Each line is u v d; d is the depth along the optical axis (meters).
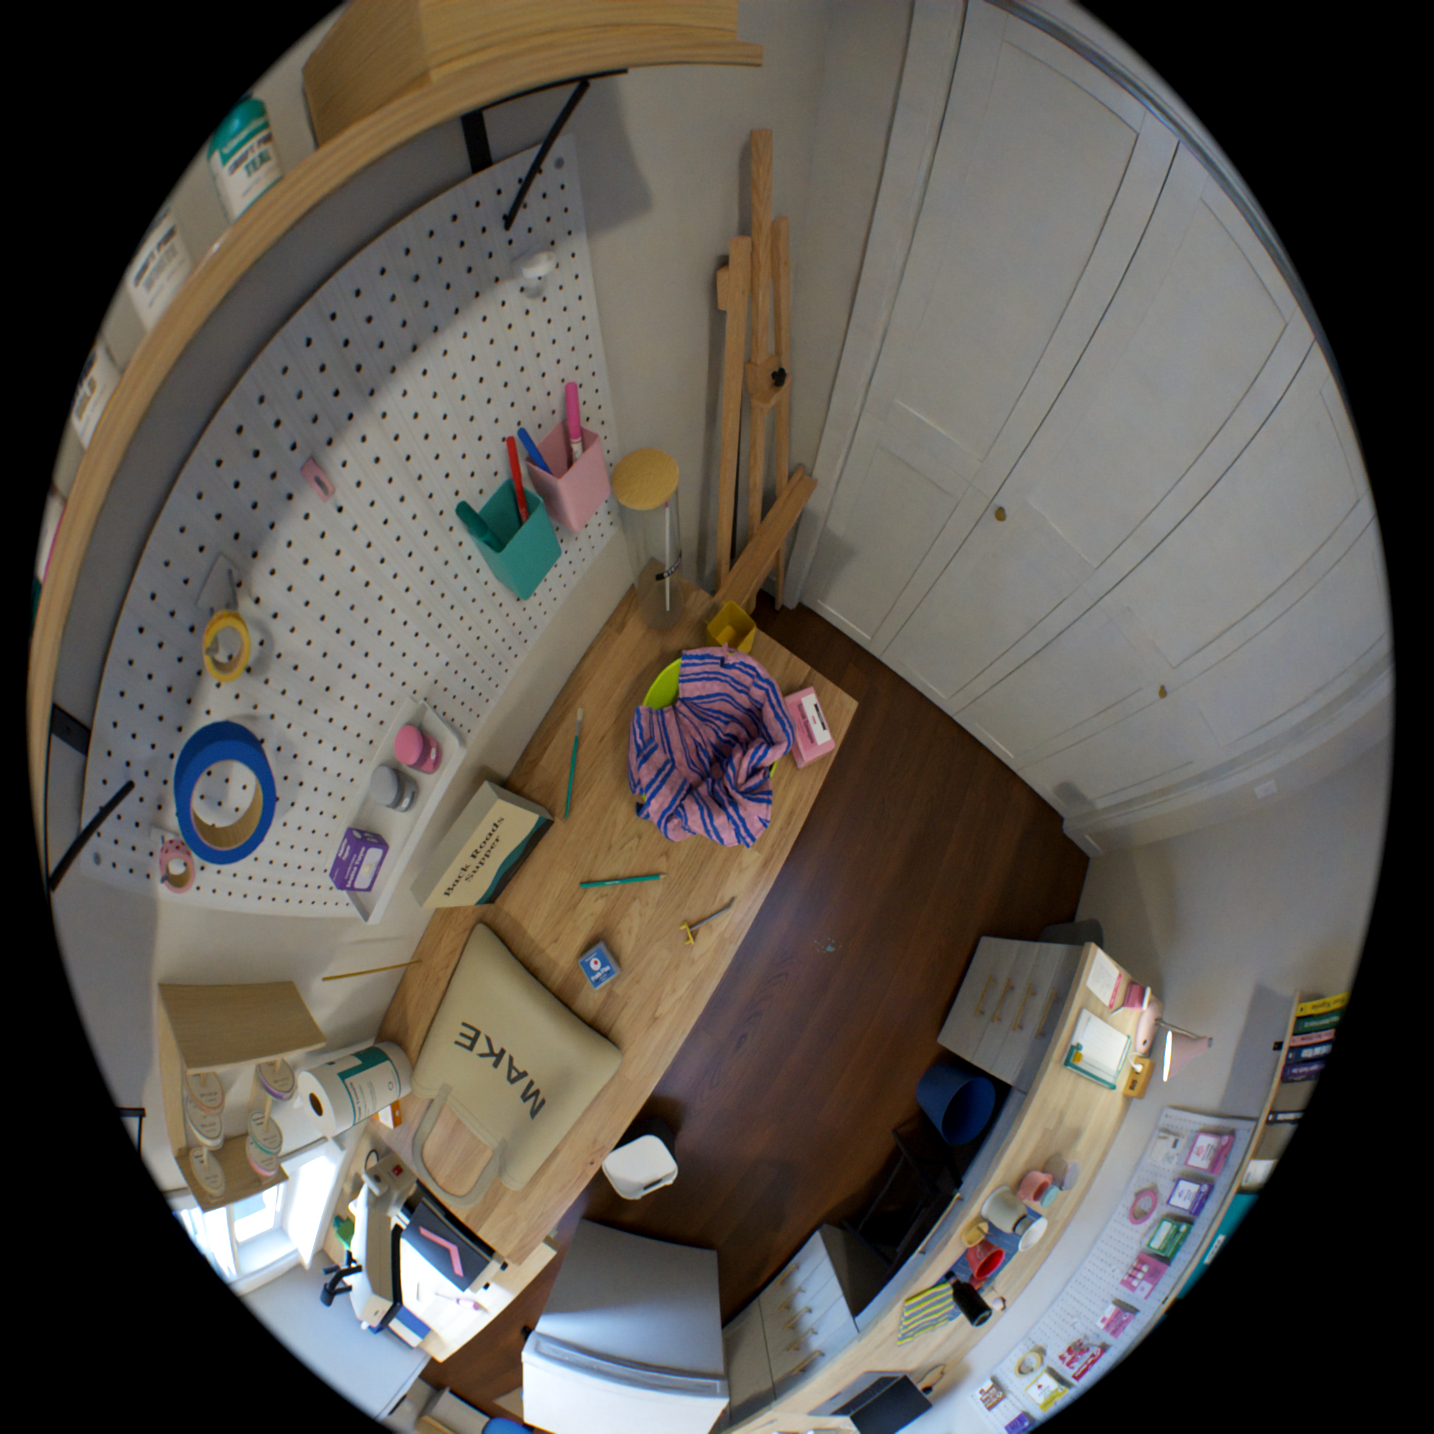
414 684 0.452
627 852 0.783
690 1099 1.370
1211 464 0.388
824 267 0.761
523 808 0.642
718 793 0.686
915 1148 1.267
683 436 0.814
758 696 0.751
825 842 1.678
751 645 0.884
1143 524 0.648
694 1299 0.790
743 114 0.356
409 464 0.314
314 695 0.308
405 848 0.422
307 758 0.320
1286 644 0.337
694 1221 1.180
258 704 0.240
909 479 1.138
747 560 1.170
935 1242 0.641
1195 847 0.903
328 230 0.121
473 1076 0.624
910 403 0.952
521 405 0.405
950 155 0.399
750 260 0.564
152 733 0.118
